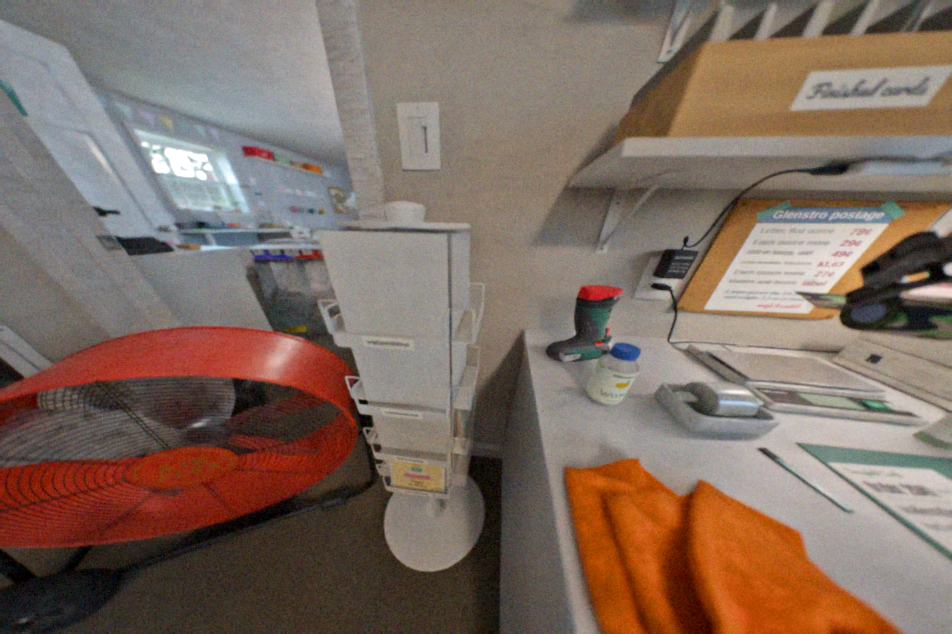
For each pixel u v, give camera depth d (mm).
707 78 210
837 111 212
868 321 234
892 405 339
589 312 389
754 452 281
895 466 266
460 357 387
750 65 203
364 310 283
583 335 424
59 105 1196
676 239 452
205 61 1839
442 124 400
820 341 528
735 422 289
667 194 416
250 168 3661
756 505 226
